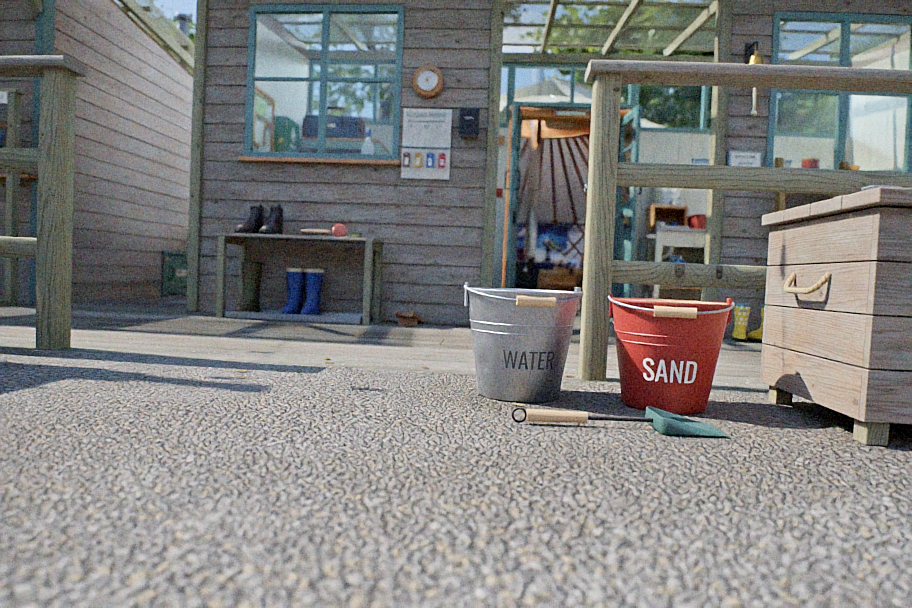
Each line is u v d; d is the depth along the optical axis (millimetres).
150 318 3274
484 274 3713
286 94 5258
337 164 3788
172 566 585
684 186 1813
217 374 1659
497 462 973
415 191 3754
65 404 1225
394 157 3746
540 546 669
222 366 1797
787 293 1486
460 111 3611
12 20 3918
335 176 3786
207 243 3871
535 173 9573
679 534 715
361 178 3773
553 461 991
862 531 739
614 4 4435
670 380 1376
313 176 3796
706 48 5533
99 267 4602
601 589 579
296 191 3810
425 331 3219
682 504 816
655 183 1819
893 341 1136
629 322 1417
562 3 4462
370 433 1117
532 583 586
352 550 640
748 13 3549
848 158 5423
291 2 3758
